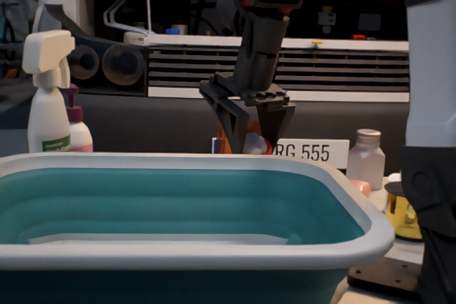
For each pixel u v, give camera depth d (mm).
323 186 591
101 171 625
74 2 2257
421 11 533
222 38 2063
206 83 825
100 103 2093
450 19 510
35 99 686
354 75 2224
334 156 2126
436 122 524
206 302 427
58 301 417
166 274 408
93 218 618
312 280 421
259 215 631
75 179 620
